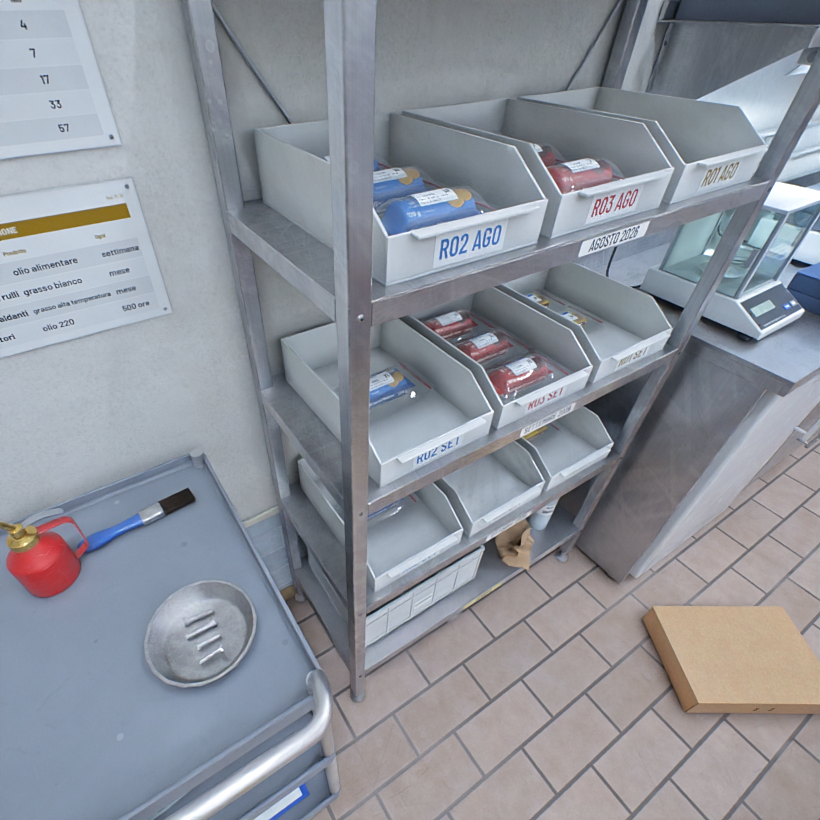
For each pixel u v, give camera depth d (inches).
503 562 57.28
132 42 22.75
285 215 27.23
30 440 31.57
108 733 23.31
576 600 61.97
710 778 47.89
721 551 67.32
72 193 24.87
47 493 34.57
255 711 24.00
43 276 26.37
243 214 27.76
